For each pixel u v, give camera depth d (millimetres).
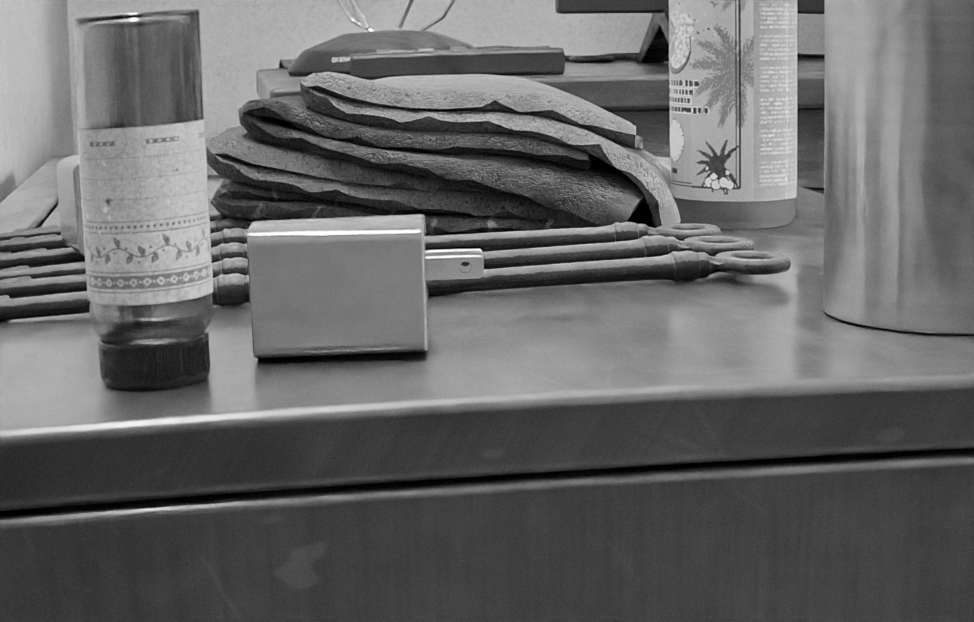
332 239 484
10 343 545
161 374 466
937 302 520
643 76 1375
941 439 474
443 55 1383
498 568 464
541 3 1888
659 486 464
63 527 439
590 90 1370
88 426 434
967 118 501
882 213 520
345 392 459
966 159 505
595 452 458
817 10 1556
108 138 444
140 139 443
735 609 479
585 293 600
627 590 472
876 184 518
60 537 440
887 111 509
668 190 745
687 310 566
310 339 493
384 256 486
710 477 466
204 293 468
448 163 730
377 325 493
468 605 465
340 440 445
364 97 735
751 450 466
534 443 454
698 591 476
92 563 444
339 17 1855
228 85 1857
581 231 694
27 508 438
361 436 446
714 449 464
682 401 458
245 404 448
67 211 671
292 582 455
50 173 1152
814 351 501
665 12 1529
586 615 472
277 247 484
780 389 462
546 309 571
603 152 732
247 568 451
